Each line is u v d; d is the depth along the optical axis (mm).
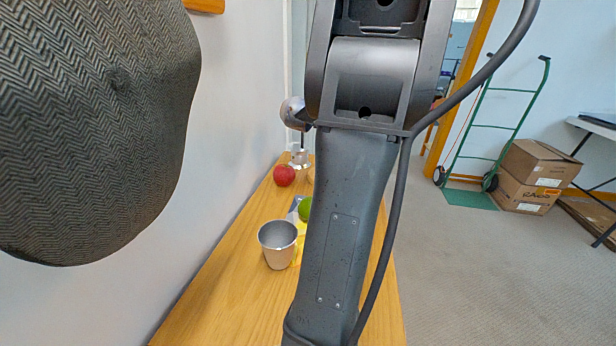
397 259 1406
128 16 149
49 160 121
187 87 211
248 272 430
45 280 212
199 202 430
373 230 164
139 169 174
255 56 583
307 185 696
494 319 1119
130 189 171
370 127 141
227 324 351
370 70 142
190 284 405
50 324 220
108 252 194
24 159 112
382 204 630
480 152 2082
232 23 460
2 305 186
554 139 1913
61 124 120
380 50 142
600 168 1962
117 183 159
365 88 145
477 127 1977
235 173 559
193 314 362
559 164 1601
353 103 153
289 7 754
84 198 144
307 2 1522
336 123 149
